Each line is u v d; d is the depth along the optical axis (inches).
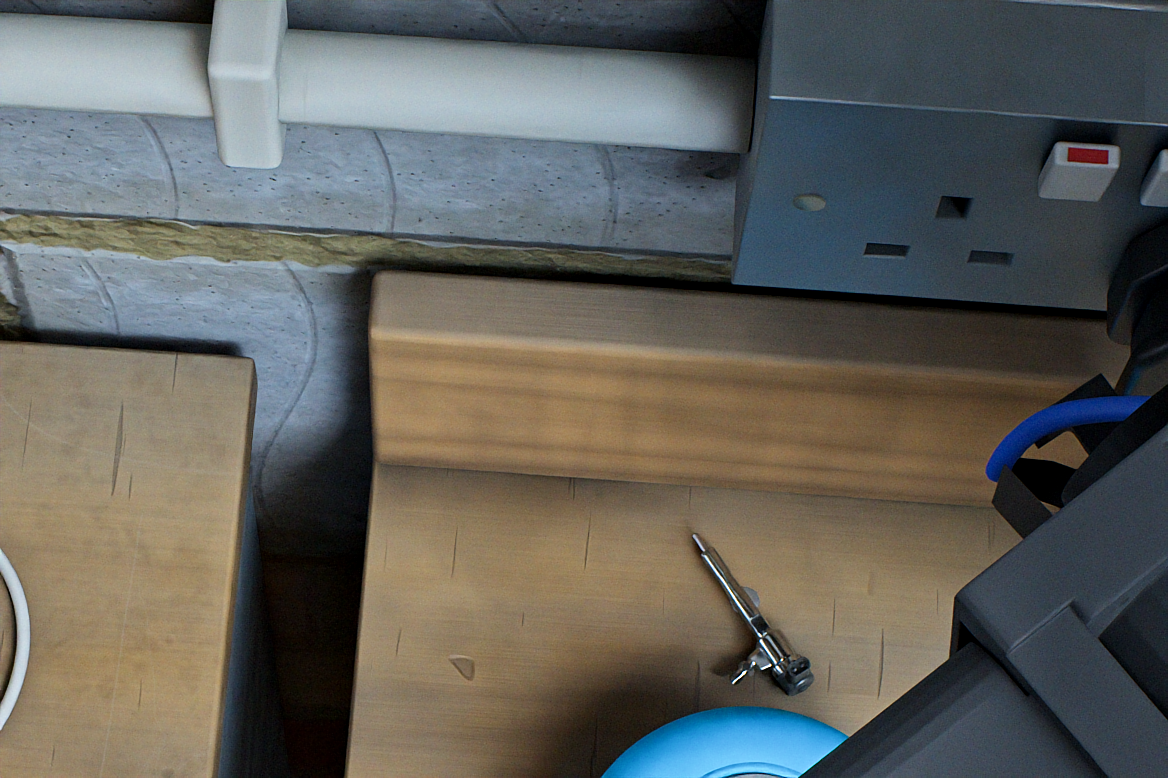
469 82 26.90
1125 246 26.95
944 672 16.29
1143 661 16.31
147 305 33.62
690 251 31.20
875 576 34.04
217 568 33.22
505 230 31.17
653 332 31.41
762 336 31.33
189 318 33.82
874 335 31.27
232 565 33.25
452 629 34.12
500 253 31.66
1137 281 26.58
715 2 26.79
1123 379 26.89
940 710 16.15
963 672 16.21
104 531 33.41
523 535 34.40
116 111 27.54
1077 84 25.12
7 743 32.77
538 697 33.84
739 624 33.96
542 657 33.97
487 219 30.99
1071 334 31.16
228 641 33.23
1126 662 16.40
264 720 41.29
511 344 31.50
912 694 16.32
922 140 25.61
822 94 25.21
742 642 33.90
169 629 33.05
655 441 33.33
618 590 34.15
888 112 25.24
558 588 34.20
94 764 32.65
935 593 33.94
